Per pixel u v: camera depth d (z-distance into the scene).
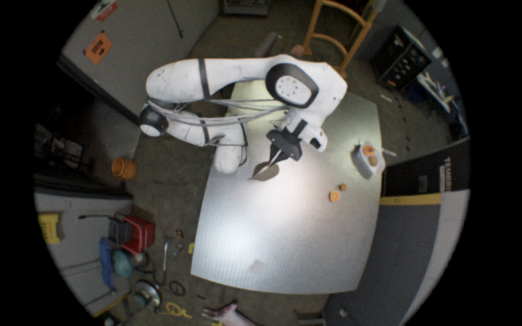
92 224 0.940
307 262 0.842
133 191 1.690
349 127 1.022
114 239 1.127
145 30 1.053
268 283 0.818
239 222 0.906
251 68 0.359
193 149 1.788
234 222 0.907
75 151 1.666
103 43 0.640
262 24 2.298
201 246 0.875
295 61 0.261
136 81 1.306
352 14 1.089
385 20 1.089
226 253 0.875
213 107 1.895
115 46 0.797
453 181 0.463
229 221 0.908
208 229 0.898
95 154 1.814
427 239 0.480
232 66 0.350
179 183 1.709
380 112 1.883
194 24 1.883
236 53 1.435
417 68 1.129
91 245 0.870
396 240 0.804
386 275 0.734
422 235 0.544
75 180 0.892
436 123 1.888
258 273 0.835
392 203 0.995
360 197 0.917
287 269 0.837
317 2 1.142
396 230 0.847
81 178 1.092
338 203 0.915
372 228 0.866
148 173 1.737
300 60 0.286
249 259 0.857
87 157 1.809
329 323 1.039
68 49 0.308
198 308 1.369
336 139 1.003
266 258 0.861
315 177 0.953
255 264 0.849
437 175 0.677
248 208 0.923
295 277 0.822
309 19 2.391
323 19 2.426
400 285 0.527
